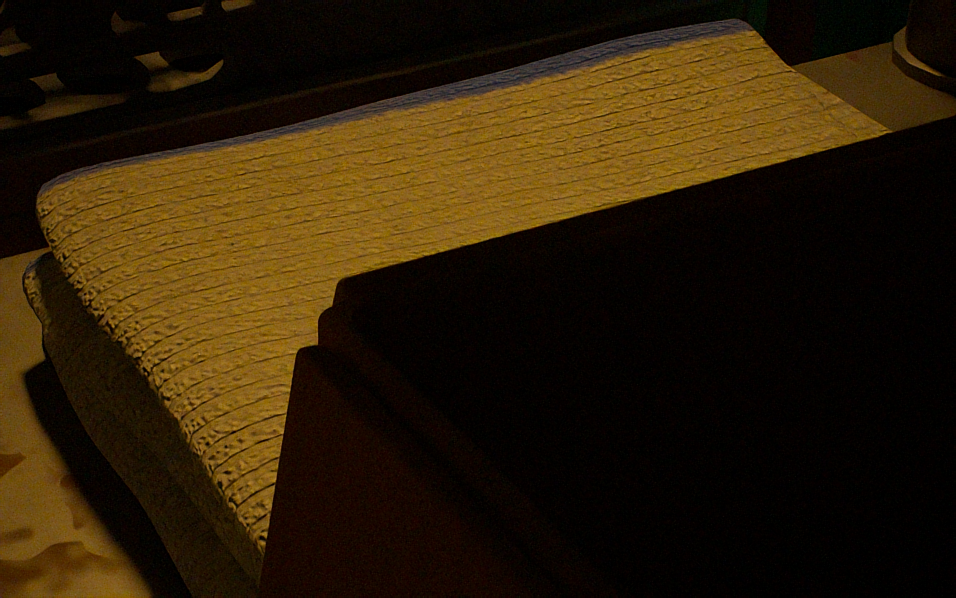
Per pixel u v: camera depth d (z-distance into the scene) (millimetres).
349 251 573
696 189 297
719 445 312
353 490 256
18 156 783
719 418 310
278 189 598
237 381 523
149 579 542
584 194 604
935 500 342
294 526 269
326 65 855
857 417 324
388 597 252
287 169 607
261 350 533
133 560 548
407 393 255
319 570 265
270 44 839
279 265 567
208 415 515
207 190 595
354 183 604
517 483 296
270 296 554
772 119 638
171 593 538
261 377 523
